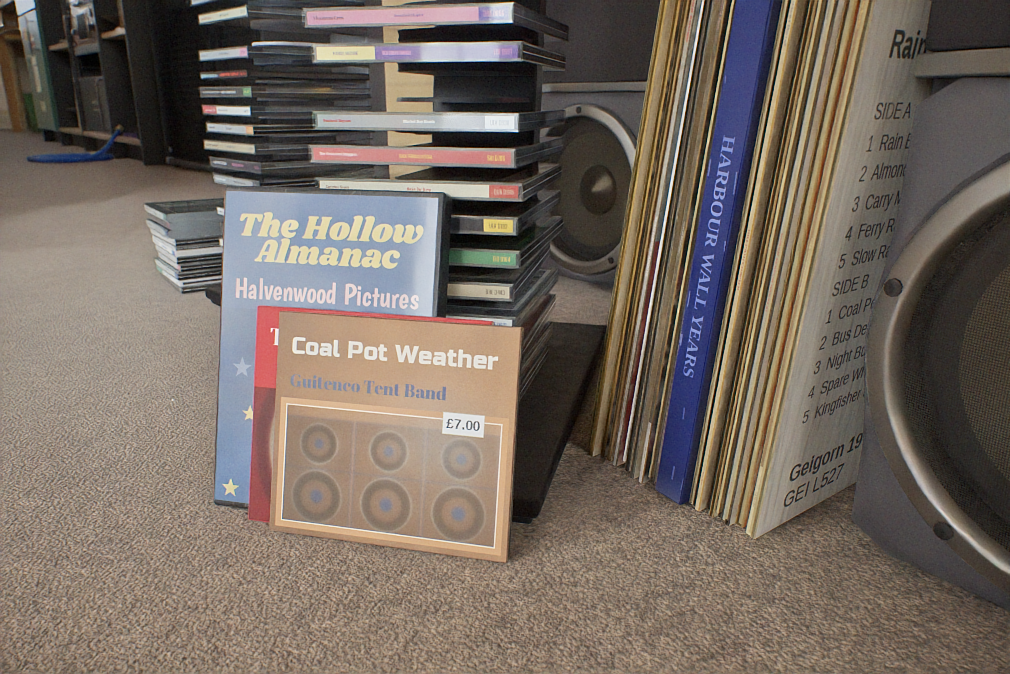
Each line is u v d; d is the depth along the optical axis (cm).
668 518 45.7
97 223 152.9
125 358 73.7
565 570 40.6
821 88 35.9
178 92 271.0
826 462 46.1
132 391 65.4
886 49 35.1
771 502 43.3
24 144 405.6
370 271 43.5
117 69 307.4
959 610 37.7
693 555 42.0
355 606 37.7
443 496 41.6
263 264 45.0
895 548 39.5
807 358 40.3
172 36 254.8
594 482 50.0
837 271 39.2
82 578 40.0
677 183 43.8
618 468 51.9
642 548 42.6
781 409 40.5
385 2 129.8
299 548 42.6
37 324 84.7
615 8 88.4
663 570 40.7
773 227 39.0
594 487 49.3
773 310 39.9
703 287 42.6
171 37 265.0
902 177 40.1
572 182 97.0
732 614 37.2
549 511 46.4
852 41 34.4
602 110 91.6
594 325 77.6
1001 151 32.3
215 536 43.8
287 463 43.6
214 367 71.3
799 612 37.4
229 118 229.5
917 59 35.4
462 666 33.8
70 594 38.7
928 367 37.3
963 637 35.8
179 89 259.9
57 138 427.0
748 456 43.4
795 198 37.7
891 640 35.5
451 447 41.4
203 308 91.3
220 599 38.3
